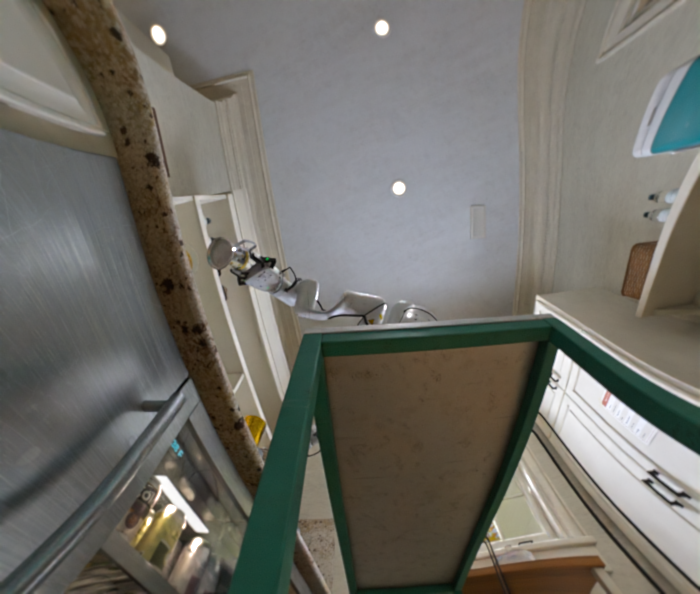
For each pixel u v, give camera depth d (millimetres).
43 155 248
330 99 2038
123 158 362
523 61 1878
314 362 325
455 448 493
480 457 507
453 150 2192
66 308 257
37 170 242
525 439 457
